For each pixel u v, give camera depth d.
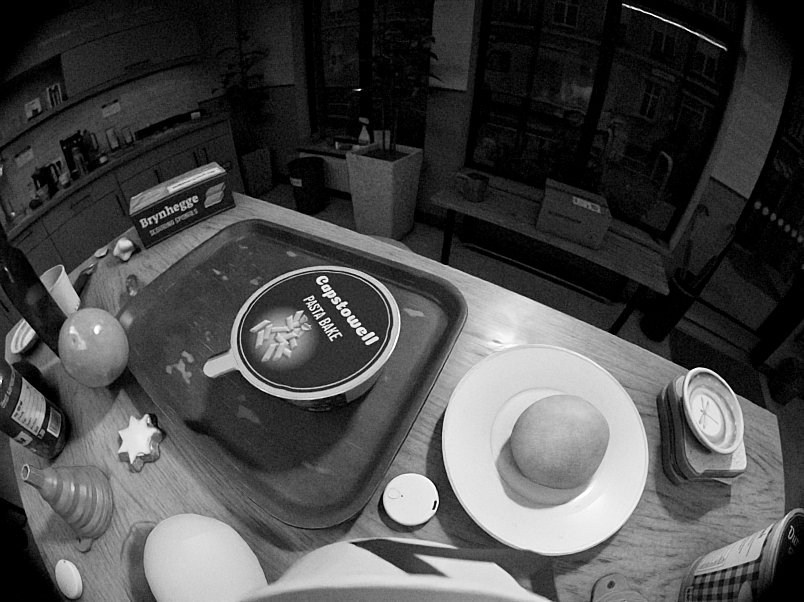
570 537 0.148
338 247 0.369
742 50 0.494
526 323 0.317
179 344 0.266
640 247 1.435
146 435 0.184
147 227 0.380
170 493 0.162
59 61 0.633
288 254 0.383
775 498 0.113
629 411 0.218
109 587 0.078
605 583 0.122
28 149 0.748
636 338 1.514
